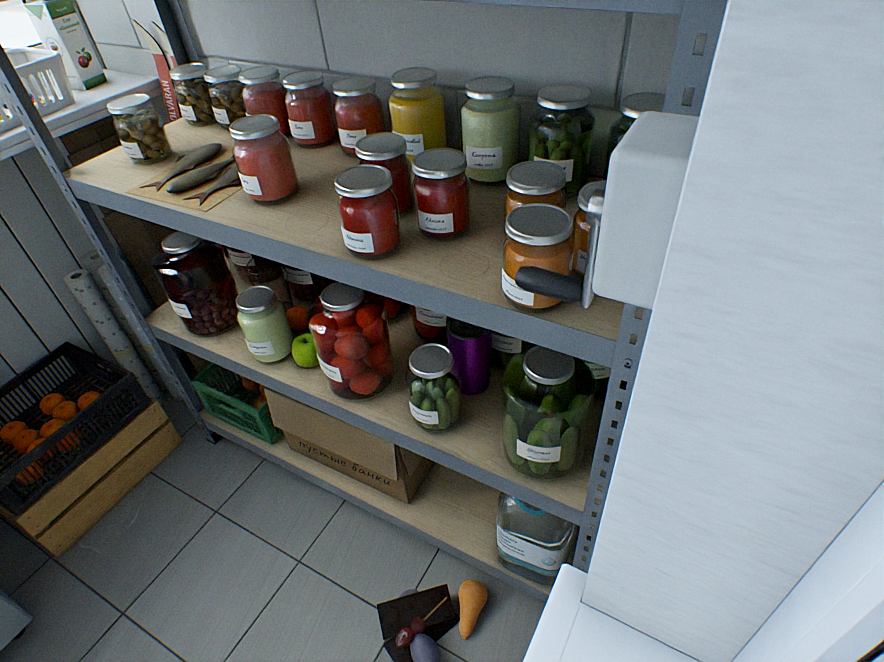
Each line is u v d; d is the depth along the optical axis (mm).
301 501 1542
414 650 1188
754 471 324
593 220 416
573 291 473
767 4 190
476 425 1081
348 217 784
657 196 352
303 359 1199
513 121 911
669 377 312
